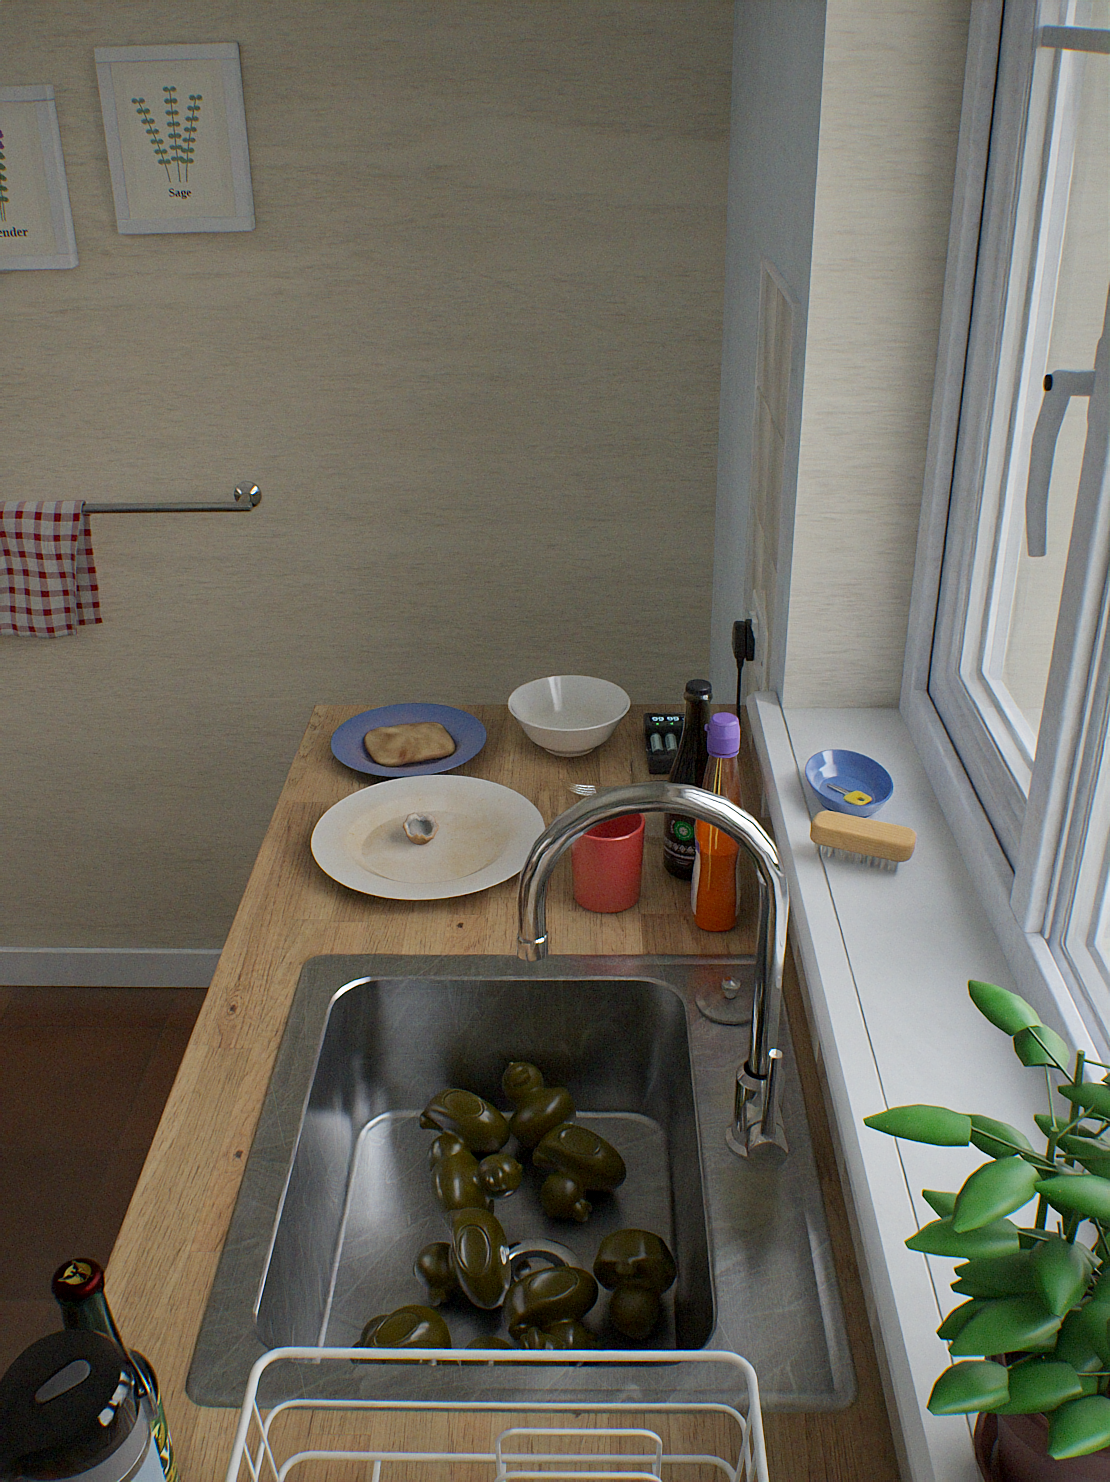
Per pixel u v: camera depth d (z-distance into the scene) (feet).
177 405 7.607
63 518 7.631
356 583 8.083
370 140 6.959
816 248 4.422
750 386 6.143
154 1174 3.920
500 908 5.055
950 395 4.465
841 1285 3.559
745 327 6.320
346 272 7.266
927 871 4.224
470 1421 3.224
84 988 9.423
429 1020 4.767
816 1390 3.275
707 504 7.831
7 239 7.101
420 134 6.944
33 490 7.843
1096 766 3.395
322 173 7.036
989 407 4.343
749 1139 3.749
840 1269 3.605
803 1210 3.775
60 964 9.343
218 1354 3.380
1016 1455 2.329
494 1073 4.853
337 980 4.683
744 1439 2.878
